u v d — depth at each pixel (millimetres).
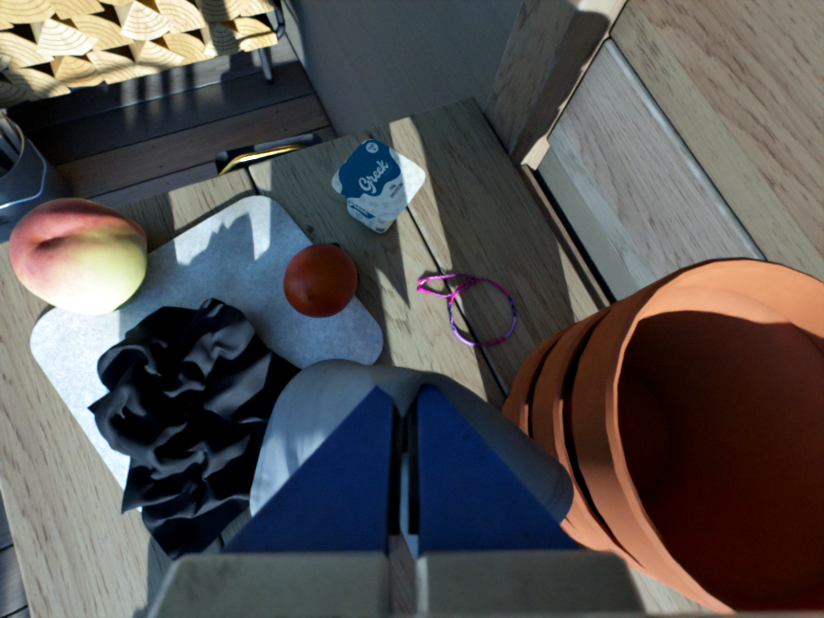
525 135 424
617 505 156
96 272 297
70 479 315
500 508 72
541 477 124
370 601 57
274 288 371
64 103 1382
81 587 298
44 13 1016
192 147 1394
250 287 368
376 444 85
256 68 1508
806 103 239
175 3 1116
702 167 308
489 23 514
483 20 522
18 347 336
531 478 121
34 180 1137
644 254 388
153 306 354
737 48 259
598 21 318
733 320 213
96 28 1089
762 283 192
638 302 169
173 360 328
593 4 299
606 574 61
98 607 296
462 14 553
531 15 341
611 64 342
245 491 311
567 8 307
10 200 1120
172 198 385
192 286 362
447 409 94
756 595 171
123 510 295
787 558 183
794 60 236
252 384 326
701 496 240
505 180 433
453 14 569
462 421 91
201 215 384
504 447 115
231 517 316
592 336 190
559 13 315
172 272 364
